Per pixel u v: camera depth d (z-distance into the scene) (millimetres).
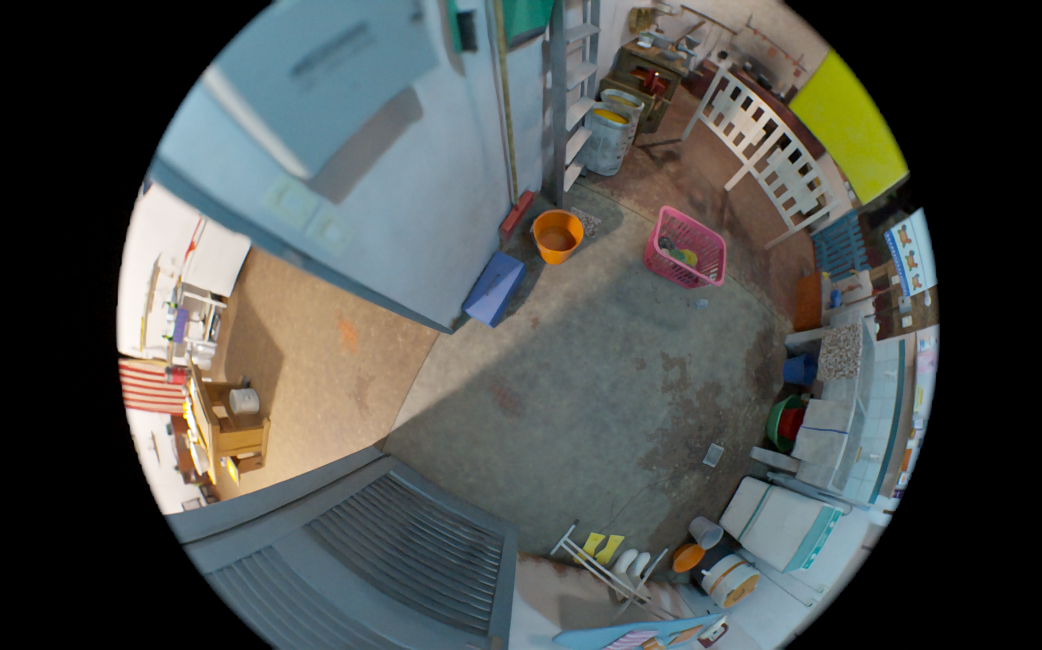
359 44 120
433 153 578
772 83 1090
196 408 612
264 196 222
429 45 204
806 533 386
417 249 780
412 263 794
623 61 1217
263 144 143
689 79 2109
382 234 588
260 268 1647
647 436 1369
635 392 1418
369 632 211
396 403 1426
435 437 1390
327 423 1396
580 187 1661
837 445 510
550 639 512
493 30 368
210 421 635
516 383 1441
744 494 1114
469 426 1401
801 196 955
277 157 179
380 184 482
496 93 610
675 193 1660
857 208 718
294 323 1529
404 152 485
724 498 1246
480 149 761
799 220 1666
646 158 1724
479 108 603
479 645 329
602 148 1416
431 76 373
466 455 1371
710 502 1250
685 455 1334
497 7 260
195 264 877
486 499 1319
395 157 470
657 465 1332
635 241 1582
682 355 1449
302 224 333
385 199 527
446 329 1371
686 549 1096
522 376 1448
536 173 1376
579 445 1373
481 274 1474
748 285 1524
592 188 1659
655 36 978
